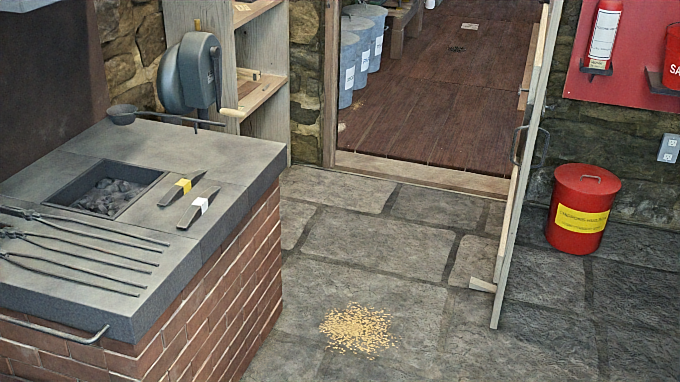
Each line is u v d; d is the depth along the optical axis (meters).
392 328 2.475
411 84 4.790
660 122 2.916
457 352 2.370
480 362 2.328
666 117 2.895
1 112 1.847
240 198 1.876
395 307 2.583
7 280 1.502
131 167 2.011
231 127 2.832
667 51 2.568
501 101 4.540
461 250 2.939
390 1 5.430
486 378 2.261
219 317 1.944
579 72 2.882
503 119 4.263
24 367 1.693
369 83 4.790
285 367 2.285
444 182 3.488
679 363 2.345
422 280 2.745
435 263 2.851
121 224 1.721
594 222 2.825
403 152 3.799
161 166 2.012
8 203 1.799
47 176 1.939
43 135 2.031
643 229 3.134
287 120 3.441
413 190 3.408
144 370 1.553
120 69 2.464
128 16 2.488
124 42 2.492
